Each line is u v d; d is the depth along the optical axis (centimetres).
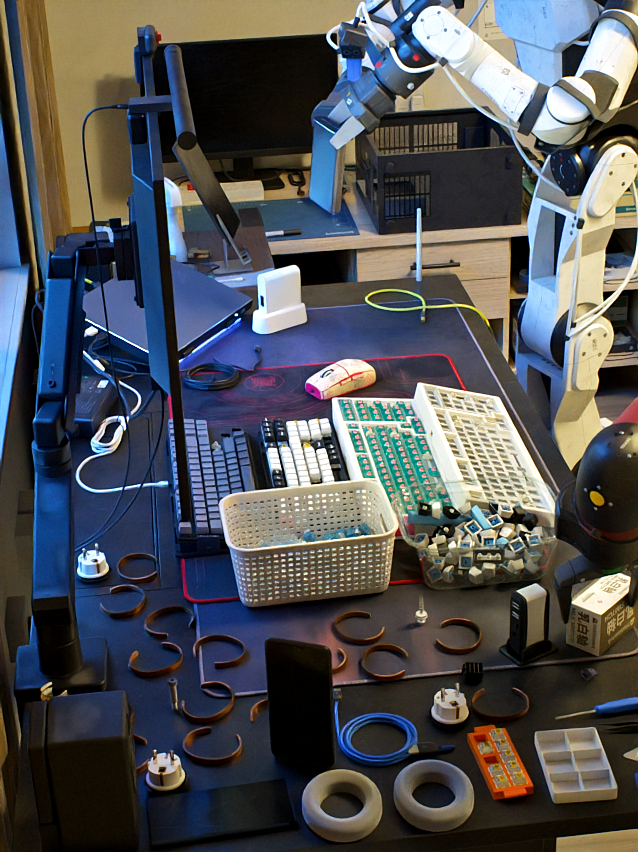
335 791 162.8
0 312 324.4
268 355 268.5
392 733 172.0
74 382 193.3
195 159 327.4
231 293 284.2
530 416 243.6
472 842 158.0
